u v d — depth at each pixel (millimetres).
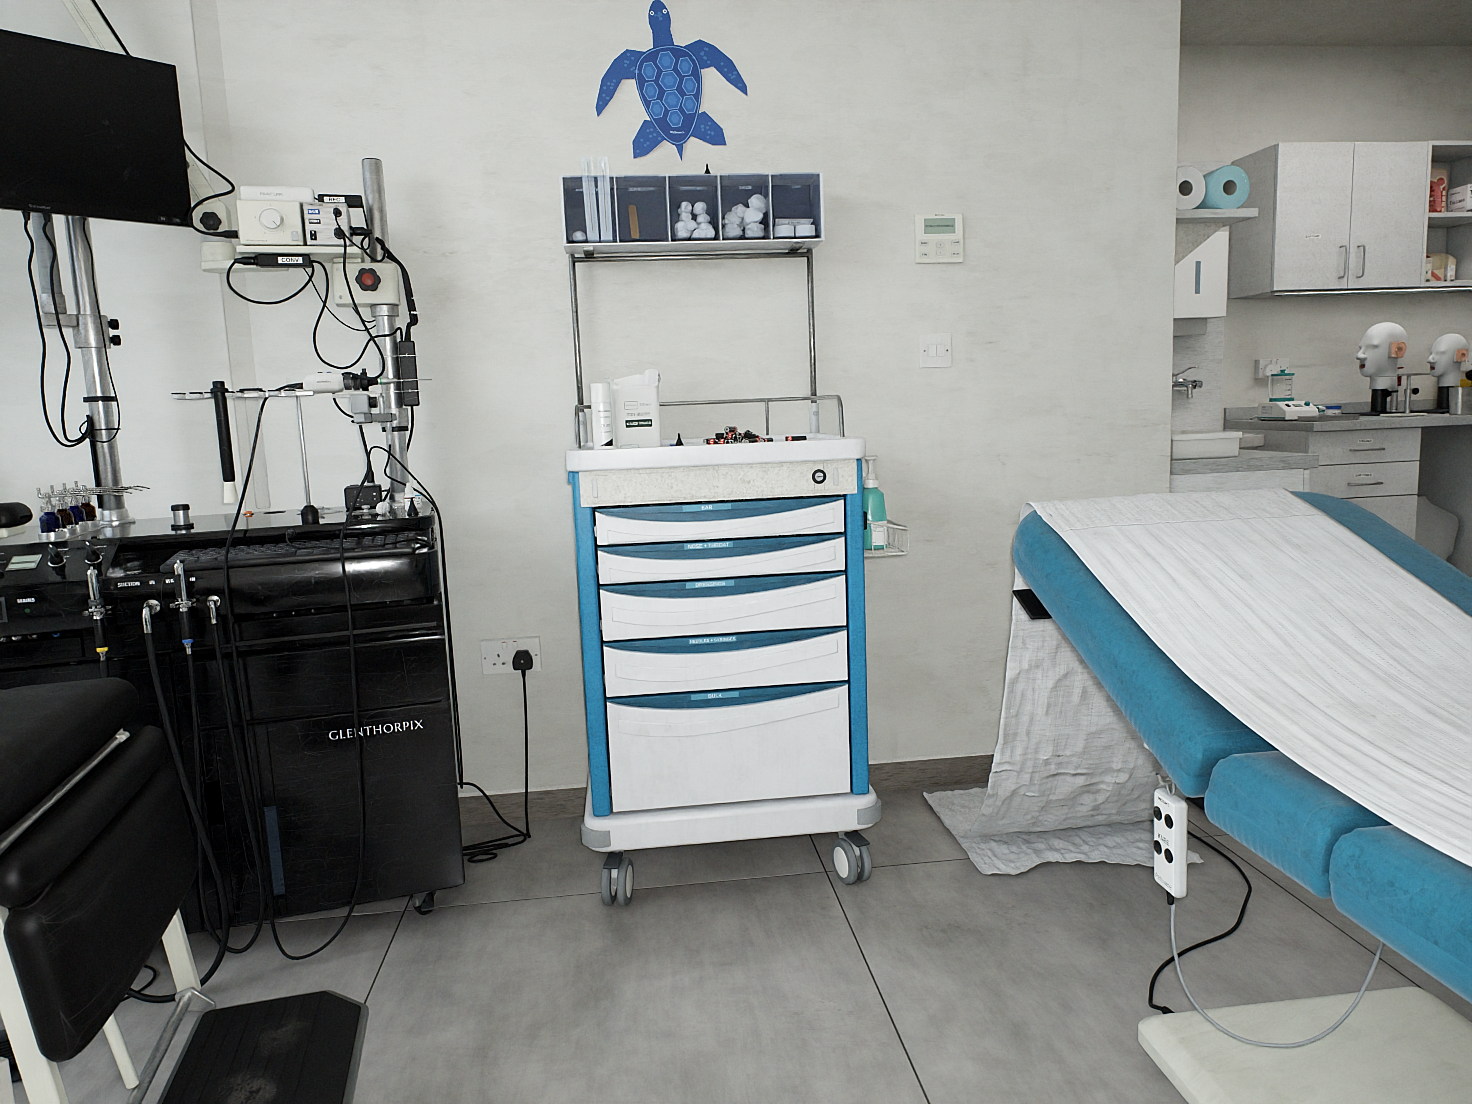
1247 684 1267
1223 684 1267
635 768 2067
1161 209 2552
